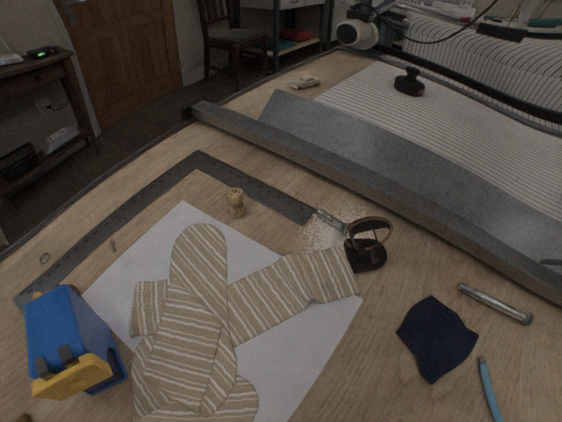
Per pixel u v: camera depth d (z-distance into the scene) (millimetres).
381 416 263
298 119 524
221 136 579
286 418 266
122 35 1891
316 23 3201
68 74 1486
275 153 544
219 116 558
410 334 324
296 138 510
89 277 368
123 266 382
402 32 3570
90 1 1576
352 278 373
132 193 475
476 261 392
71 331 218
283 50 2833
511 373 280
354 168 461
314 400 280
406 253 404
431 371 288
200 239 412
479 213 393
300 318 343
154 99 2492
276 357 312
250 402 275
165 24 2132
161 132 2161
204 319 324
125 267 381
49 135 1800
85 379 219
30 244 398
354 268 379
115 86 2099
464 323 329
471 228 385
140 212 448
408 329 329
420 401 270
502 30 626
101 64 1887
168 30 2192
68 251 392
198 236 416
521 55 849
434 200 423
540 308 334
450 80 843
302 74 788
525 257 348
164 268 383
